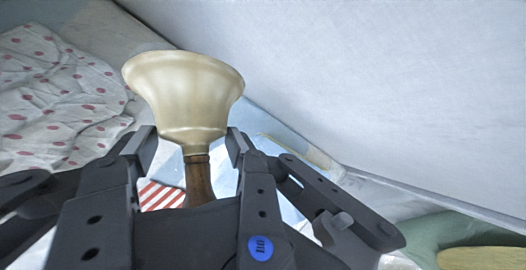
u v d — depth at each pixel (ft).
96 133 0.645
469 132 0.307
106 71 0.541
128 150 0.216
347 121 0.532
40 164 0.547
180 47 0.787
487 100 0.239
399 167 0.646
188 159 0.294
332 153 1.033
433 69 0.240
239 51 0.494
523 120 0.236
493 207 0.515
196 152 0.298
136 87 0.300
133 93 0.619
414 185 0.730
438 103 0.288
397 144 0.491
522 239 0.688
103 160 0.181
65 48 0.571
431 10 0.183
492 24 0.168
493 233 0.714
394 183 0.866
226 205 0.164
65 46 0.573
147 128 0.282
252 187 0.171
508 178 0.363
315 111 0.595
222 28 0.433
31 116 0.461
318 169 0.834
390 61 0.265
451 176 0.491
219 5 0.358
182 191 0.771
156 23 0.671
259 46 0.414
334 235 0.170
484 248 0.655
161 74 0.262
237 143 0.290
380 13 0.211
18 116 0.450
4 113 0.436
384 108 0.377
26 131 0.472
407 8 0.193
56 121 0.506
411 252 0.815
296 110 0.689
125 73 0.278
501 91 0.219
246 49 0.461
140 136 0.254
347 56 0.300
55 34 0.570
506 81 0.206
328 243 0.171
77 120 0.547
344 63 0.319
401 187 0.828
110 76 0.544
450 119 0.304
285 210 0.806
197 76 0.275
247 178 0.183
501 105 0.234
